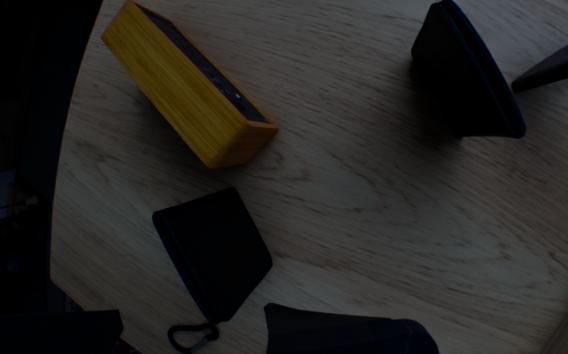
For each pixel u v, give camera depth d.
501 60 0.202
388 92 0.229
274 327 0.060
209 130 0.193
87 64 0.295
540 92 0.197
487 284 0.228
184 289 0.298
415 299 0.245
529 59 0.195
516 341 0.225
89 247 0.326
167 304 0.306
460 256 0.231
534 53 0.193
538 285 0.215
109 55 0.286
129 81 0.283
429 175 0.230
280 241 0.266
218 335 0.291
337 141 0.244
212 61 0.253
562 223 0.204
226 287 0.190
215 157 0.195
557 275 0.209
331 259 0.257
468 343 0.237
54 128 1.273
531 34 0.191
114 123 0.293
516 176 0.212
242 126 0.188
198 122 0.194
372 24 0.224
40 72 1.270
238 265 0.216
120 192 0.301
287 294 0.271
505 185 0.215
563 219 0.203
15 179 1.395
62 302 1.435
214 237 0.206
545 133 0.200
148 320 0.318
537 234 0.212
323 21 0.233
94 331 0.104
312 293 0.266
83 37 1.168
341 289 0.259
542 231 0.210
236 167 0.266
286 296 0.272
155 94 0.199
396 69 0.225
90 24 1.150
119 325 0.123
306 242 0.261
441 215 0.232
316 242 0.259
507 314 0.225
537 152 0.204
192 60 0.209
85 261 0.332
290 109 0.249
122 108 0.288
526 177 0.210
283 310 0.090
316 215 0.256
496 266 0.224
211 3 0.252
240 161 0.238
